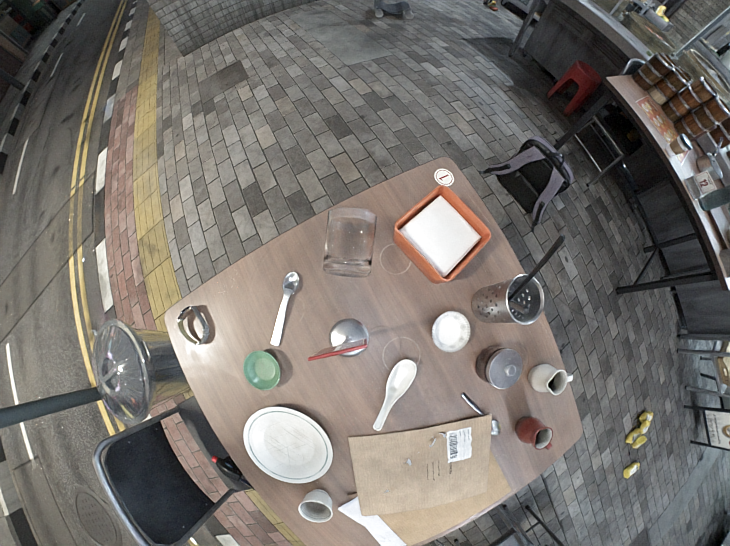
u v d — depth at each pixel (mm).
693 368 1084
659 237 1167
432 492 372
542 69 1593
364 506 368
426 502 367
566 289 1216
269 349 436
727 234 486
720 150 506
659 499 861
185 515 392
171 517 357
